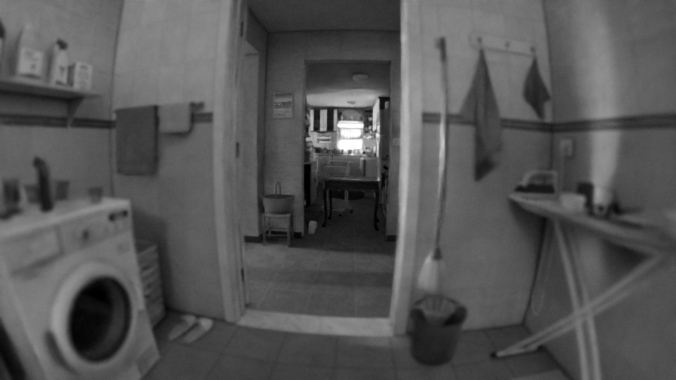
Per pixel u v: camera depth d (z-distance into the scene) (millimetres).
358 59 3015
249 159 2974
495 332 1406
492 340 1337
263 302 1832
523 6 1234
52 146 1046
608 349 733
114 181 1523
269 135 3182
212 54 1392
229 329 1485
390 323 1574
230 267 1520
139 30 1402
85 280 715
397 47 2968
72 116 1139
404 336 1469
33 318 508
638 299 648
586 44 948
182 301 1578
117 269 887
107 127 1457
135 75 1435
